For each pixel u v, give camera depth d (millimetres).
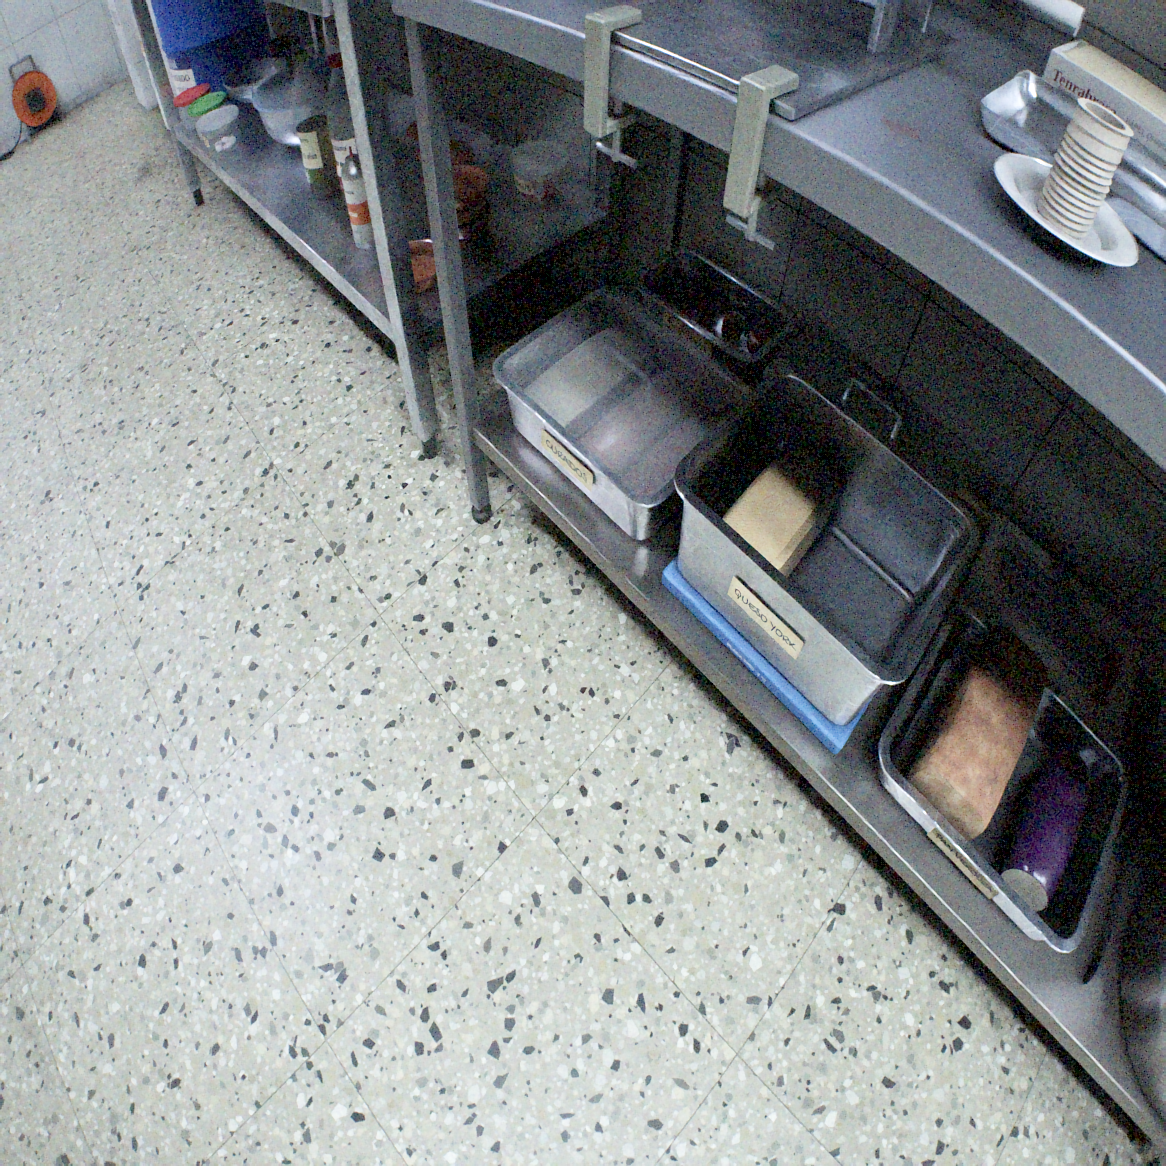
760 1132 707
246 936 805
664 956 818
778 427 861
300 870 856
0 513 1163
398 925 828
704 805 920
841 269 964
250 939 804
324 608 1064
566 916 843
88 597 1063
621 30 403
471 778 933
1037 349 300
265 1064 725
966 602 810
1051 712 722
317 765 933
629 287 1375
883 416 905
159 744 934
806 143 346
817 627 656
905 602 820
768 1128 709
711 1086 737
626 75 413
